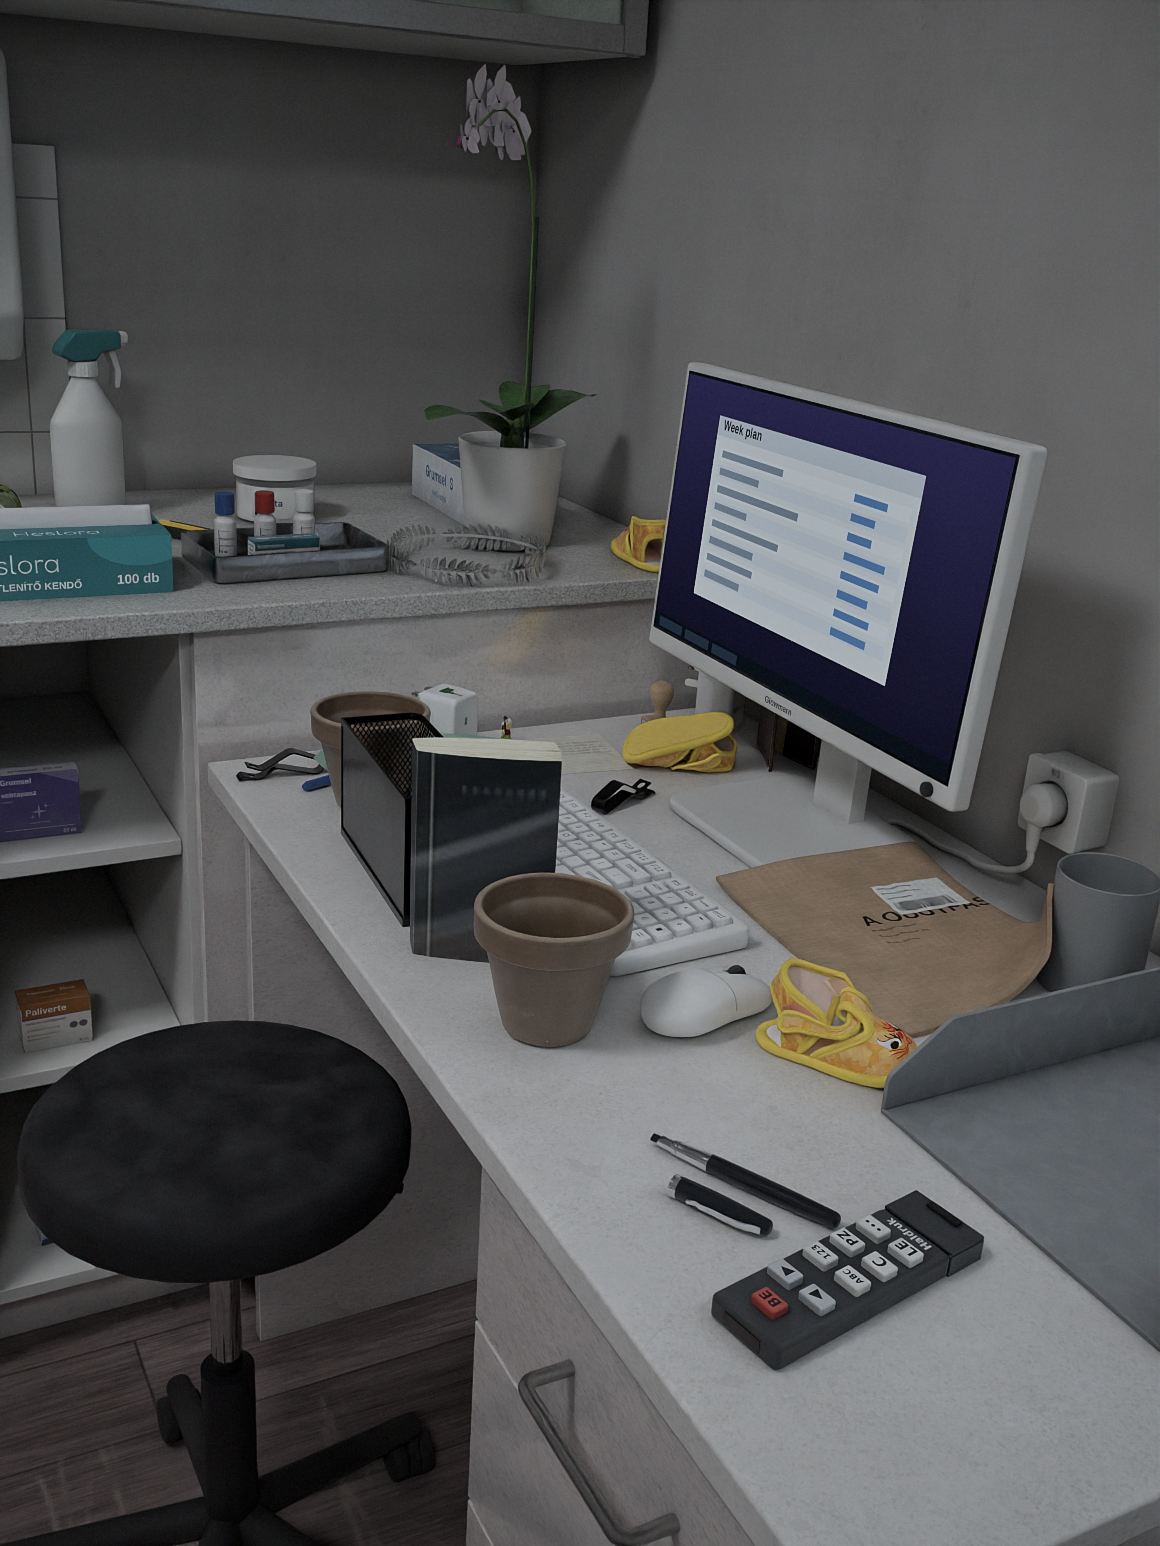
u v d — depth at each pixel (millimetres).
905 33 1429
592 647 1760
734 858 1420
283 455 1944
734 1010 1115
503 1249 1019
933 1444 764
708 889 1353
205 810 1611
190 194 1929
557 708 1768
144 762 1792
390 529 1901
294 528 1714
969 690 1200
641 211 1890
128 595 1545
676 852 1425
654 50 1819
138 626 1492
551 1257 908
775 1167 973
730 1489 743
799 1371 806
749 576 1458
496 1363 1057
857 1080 1066
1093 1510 731
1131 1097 1069
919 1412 783
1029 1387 805
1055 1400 797
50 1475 1623
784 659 1415
